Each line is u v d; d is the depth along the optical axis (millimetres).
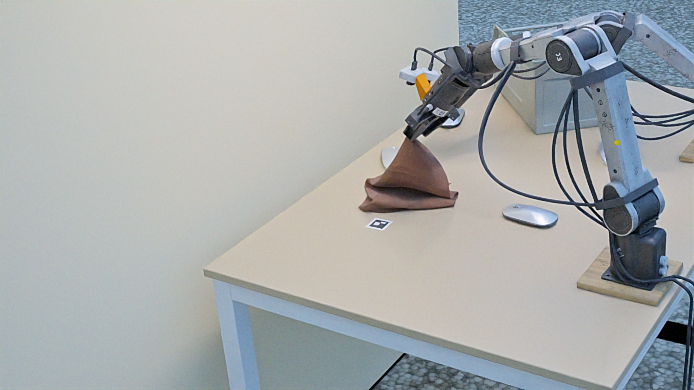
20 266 1683
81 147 1749
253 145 2157
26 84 1625
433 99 1951
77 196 1762
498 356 1622
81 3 1689
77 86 1716
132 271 1914
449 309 1747
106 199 1822
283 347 2398
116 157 1824
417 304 1769
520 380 1631
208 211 2071
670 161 2189
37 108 1653
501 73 1784
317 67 2303
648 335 1645
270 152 2212
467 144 2350
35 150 1665
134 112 1841
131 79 1819
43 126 1670
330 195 2172
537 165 2223
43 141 1676
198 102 1983
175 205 1983
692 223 1944
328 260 1928
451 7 2790
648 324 1661
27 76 1623
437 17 2733
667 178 2119
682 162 2180
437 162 2087
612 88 1655
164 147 1926
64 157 1721
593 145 2292
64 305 1783
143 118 1864
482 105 2554
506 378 1646
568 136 2346
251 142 2149
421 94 1983
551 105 2342
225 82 2041
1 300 1663
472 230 1988
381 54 2526
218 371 2200
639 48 5096
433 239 1968
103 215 1823
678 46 2106
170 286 2015
